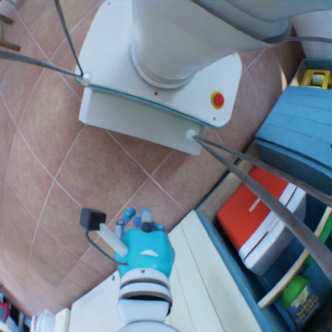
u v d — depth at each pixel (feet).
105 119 1.323
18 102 1.156
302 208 1.278
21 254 1.824
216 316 0.869
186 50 0.388
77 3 0.982
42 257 2.019
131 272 0.384
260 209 1.610
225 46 0.272
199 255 1.527
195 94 1.118
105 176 1.922
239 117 2.147
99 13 0.704
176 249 1.851
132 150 1.914
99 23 0.743
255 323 0.583
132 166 1.978
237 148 2.306
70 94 1.470
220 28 0.204
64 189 1.808
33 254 1.933
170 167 2.116
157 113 1.434
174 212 2.368
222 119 1.238
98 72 0.887
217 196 2.135
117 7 0.727
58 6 0.190
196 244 1.671
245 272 1.472
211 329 0.789
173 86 0.978
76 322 1.771
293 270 0.695
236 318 0.735
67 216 1.934
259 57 1.897
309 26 1.050
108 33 0.799
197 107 1.155
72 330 1.574
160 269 0.431
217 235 1.823
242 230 1.649
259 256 1.248
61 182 1.763
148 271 0.391
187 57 0.441
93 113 1.272
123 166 1.946
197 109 1.160
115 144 1.834
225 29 0.201
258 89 2.080
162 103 1.086
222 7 0.167
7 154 1.274
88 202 1.964
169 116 1.472
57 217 1.888
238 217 1.831
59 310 2.877
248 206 1.802
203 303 1.058
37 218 1.774
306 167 1.127
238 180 2.155
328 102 0.951
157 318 0.249
